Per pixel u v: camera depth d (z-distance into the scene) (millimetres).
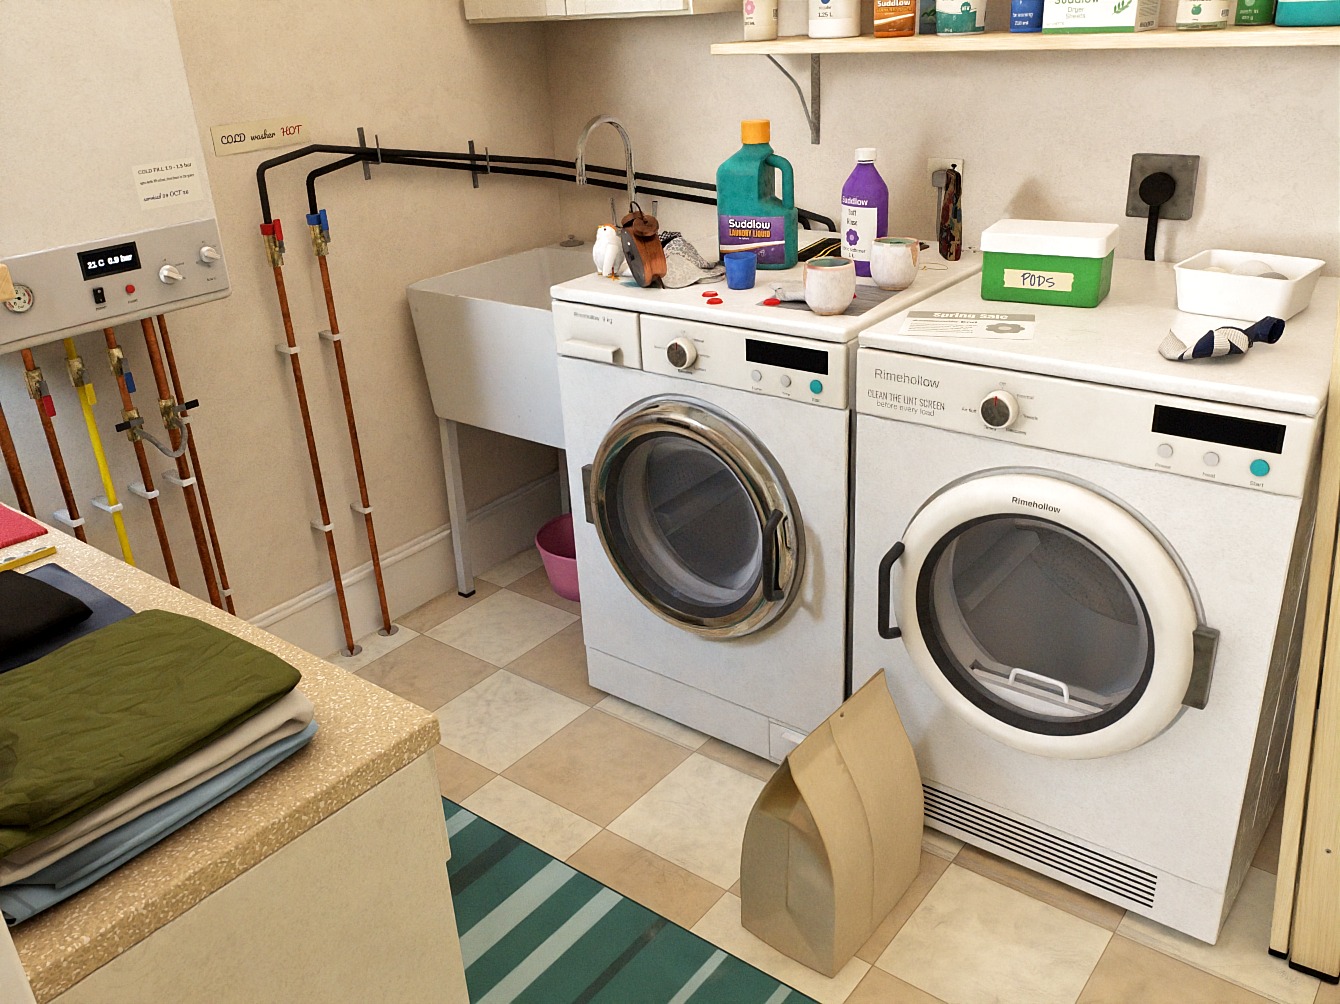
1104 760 1877
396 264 2837
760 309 2035
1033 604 2313
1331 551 1587
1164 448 1621
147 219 1998
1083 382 1671
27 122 1813
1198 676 1690
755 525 2733
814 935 1877
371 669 2841
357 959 1056
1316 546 1596
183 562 2553
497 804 2339
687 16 2761
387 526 2998
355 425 2845
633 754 2468
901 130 2524
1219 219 2188
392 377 2904
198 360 2475
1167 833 1852
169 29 1957
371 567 2967
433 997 1153
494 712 2641
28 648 1162
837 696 2198
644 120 2951
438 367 2831
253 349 2575
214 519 2590
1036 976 1867
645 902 2065
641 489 2413
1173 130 2182
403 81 2735
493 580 3243
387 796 1040
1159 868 1885
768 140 2241
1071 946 1920
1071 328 1826
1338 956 1794
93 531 2373
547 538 3221
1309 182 2073
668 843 2205
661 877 2121
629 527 2414
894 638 1982
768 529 2037
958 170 2467
